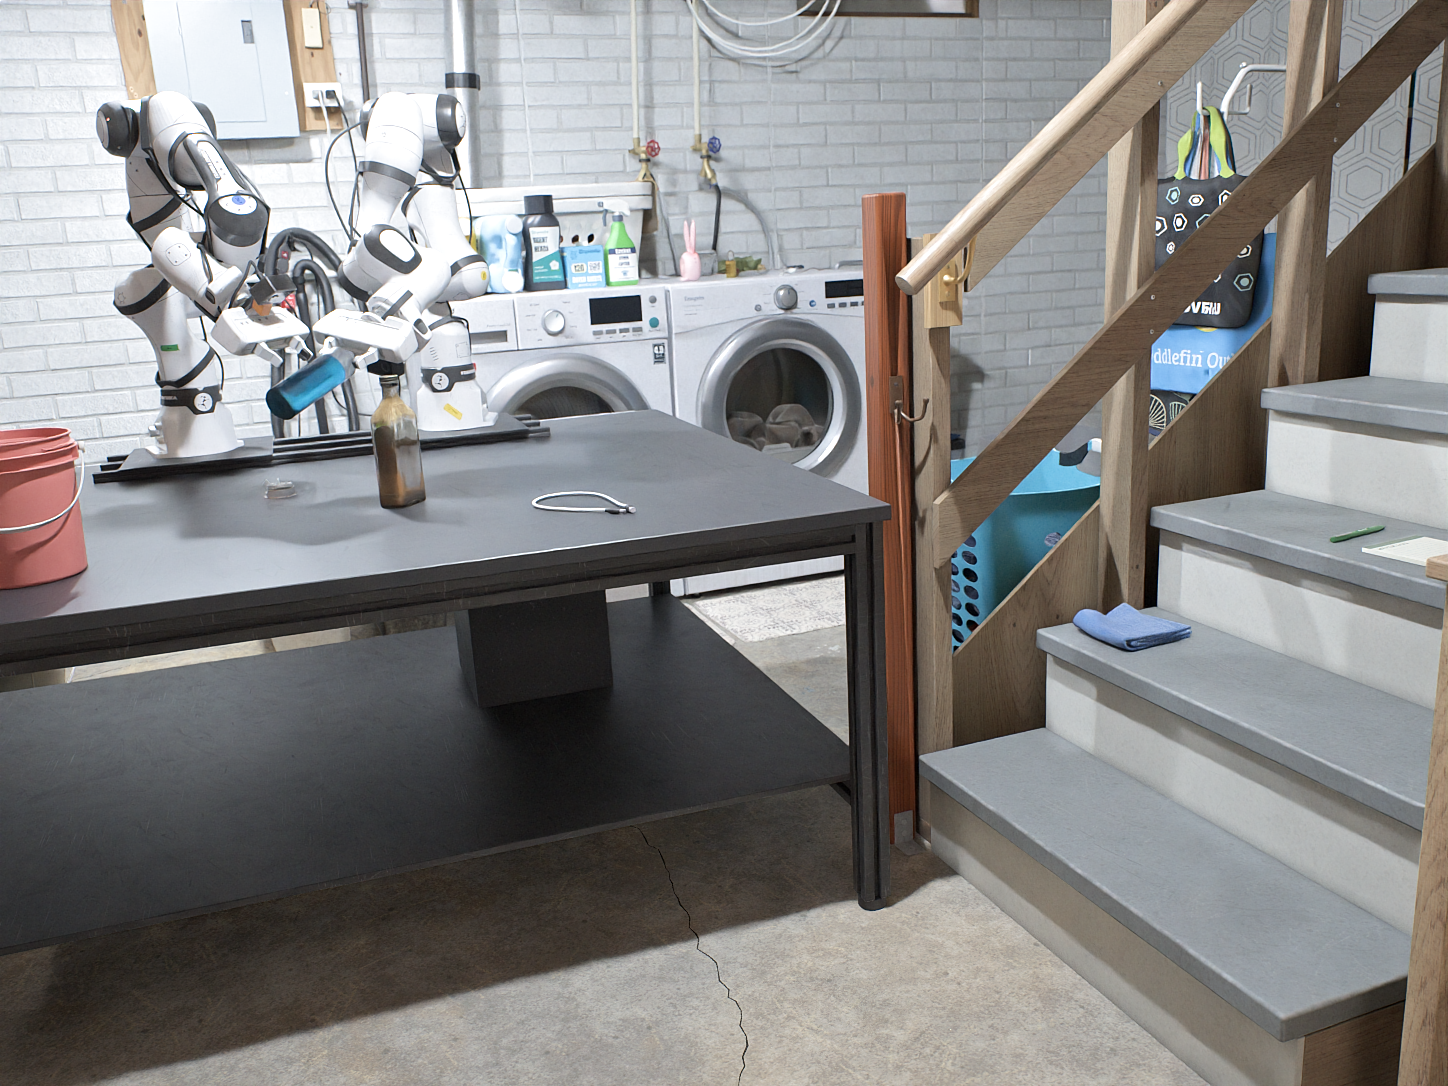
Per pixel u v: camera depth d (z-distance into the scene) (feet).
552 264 11.929
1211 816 6.300
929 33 15.448
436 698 8.241
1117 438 7.479
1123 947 5.787
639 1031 5.914
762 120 14.898
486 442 8.930
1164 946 5.372
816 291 12.504
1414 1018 4.580
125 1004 6.355
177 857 6.237
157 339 8.267
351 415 13.455
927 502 6.987
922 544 7.108
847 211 15.561
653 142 13.970
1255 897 5.587
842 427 12.827
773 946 6.555
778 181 15.140
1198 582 7.324
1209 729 6.107
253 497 7.364
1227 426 7.976
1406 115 13.402
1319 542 6.526
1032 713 7.896
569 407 13.775
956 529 6.958
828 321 12.647
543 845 7.788
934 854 7.415
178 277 7.075
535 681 8.106
